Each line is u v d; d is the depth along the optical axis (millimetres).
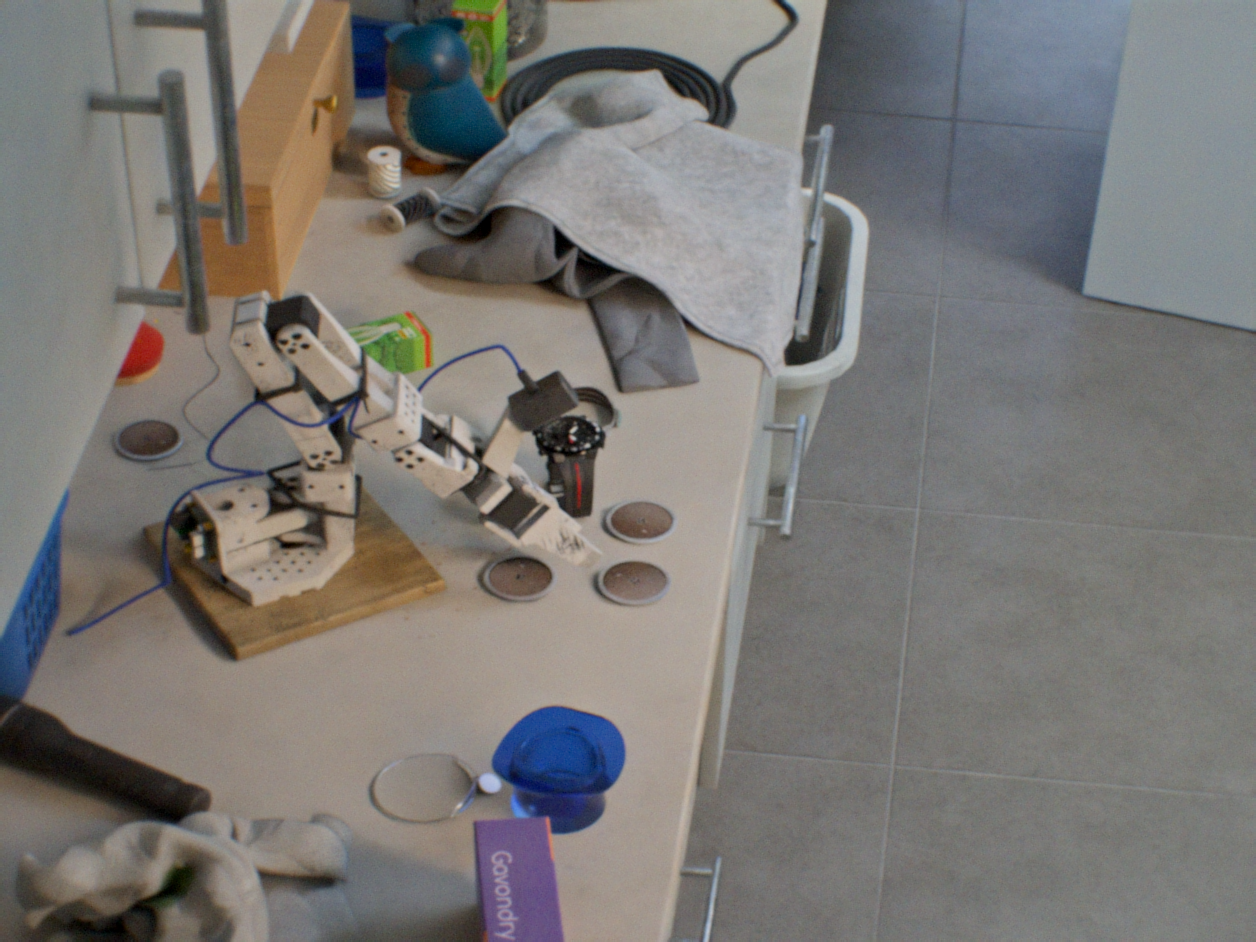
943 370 3684
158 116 1439
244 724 1968
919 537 3434
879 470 3528
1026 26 4343
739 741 3168
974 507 3478
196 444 2198
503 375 2270
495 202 2354
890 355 3706
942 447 3565
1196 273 3719
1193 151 3584
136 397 2240
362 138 2525
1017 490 3504
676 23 2684
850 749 3161
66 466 1351
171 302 1398
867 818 3082
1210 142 3566
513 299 2347
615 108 2514
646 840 1894
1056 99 4186
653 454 2199
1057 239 3912
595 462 2190
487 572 2086
